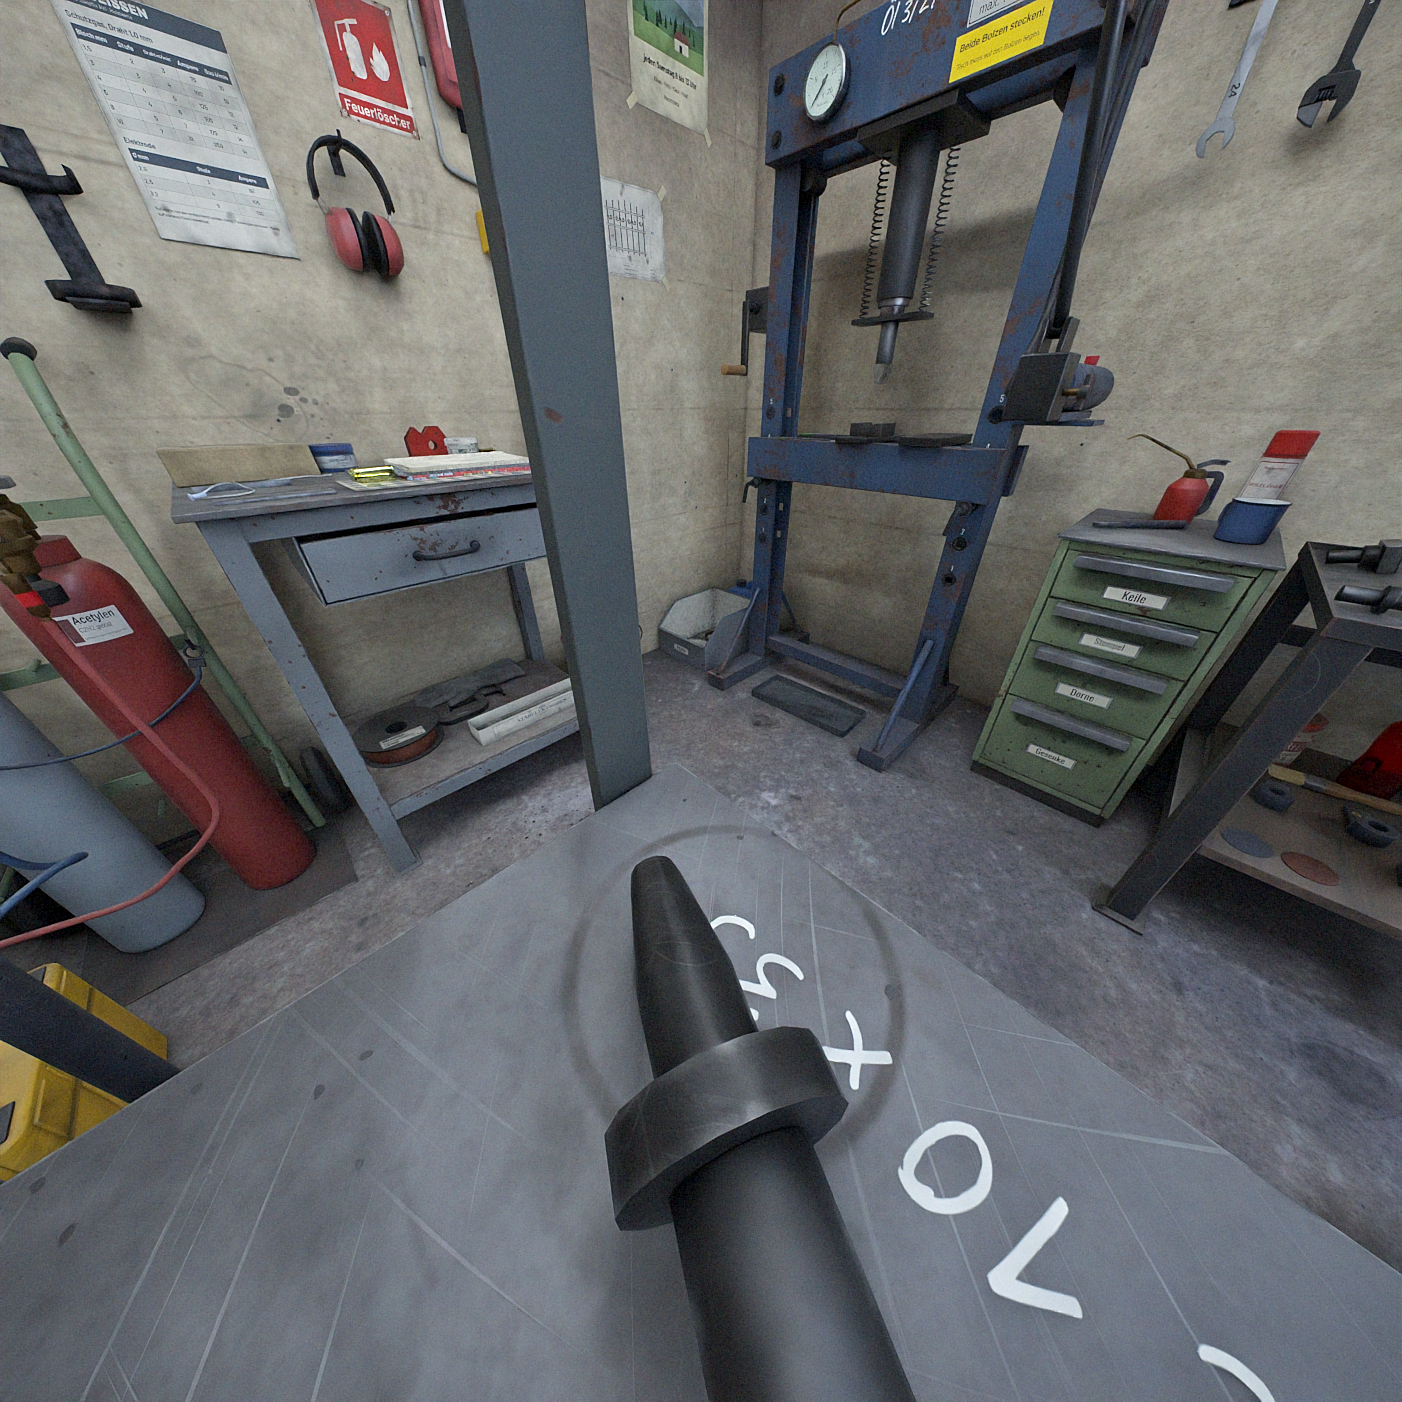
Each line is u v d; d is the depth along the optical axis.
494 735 1.231
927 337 1.430
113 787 0.936
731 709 1.720
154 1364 0.072
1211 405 1.089
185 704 0.864
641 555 1.885
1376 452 0.959
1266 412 1.038
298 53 0.870
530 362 0.101
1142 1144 0.093
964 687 1.765
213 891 1.083
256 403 1.000
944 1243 0.082
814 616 2.139
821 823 1.251
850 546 1.879
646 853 0.154
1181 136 0.982
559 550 0.123
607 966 0.123
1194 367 1.085
